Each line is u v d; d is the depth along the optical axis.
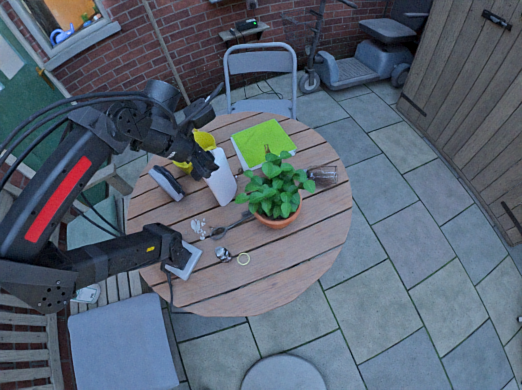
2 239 0.152
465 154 1.164
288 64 1.025
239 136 0.729
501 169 0.921
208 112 0.355
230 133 0.749
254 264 0.524
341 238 0.521
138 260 0.364
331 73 1.612
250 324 1.079
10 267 0.146
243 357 0.998
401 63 1.611
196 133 0.681
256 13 1.477
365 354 0.912
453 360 0.782
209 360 1.007
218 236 0.563
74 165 0.210
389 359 0.874
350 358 0.917
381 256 1.139
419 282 1.029
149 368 0.646
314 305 1.079
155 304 0.779
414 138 1.493
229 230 0.576
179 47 1.523
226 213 0.601
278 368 0.901
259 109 1.185
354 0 1.531
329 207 0.565
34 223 0.179
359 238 1.211
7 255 0.152
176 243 0.445
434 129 1.359
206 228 0.588
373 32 1.446
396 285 1.047
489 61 0.736
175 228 0.602
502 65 0.675
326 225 0.543
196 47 1.577
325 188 0.594
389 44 1.624
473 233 1.077
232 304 0.485
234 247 0.551
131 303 0.767
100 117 0.220
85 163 0.225
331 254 0.507
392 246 1.152
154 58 1.519
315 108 1.777
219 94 2.061
